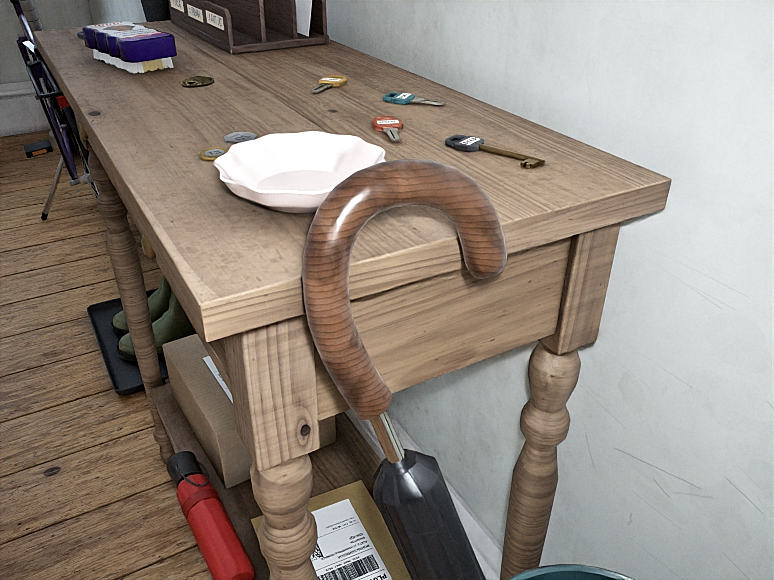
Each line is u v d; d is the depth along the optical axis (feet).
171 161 1.622
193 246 1.245
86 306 5.879
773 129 1.416
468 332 1.593
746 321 1.588
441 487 1.294
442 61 2.397
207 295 1.097
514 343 1.702
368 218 1.094
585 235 1.614
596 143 1.858
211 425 3.143
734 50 1.446
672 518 1.970
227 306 1.102
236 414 1.484
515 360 2.473
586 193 1.470
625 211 1.516
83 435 4.510
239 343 1.270
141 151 1.681
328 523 2.982
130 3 6.993
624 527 2.171
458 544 1.348
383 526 3.019
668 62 1.595
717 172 1.556
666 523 1.997
